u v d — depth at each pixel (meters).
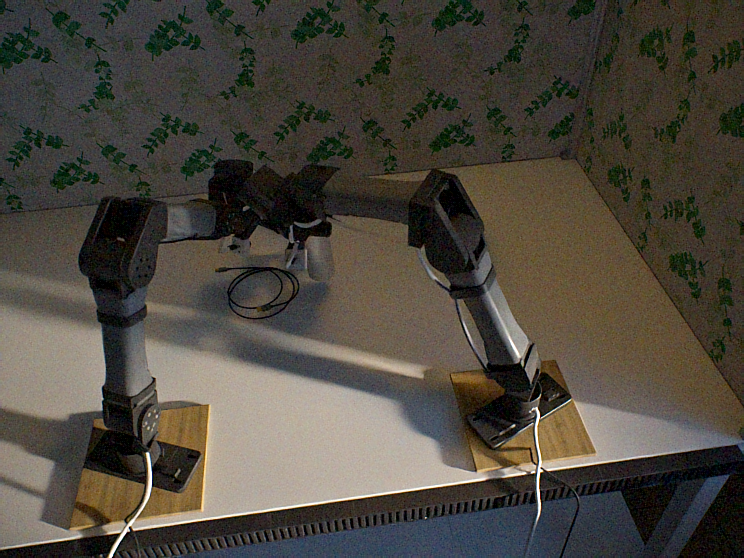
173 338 1.308
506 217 1.570
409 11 1.443
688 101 1.200
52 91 1.454
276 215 1.055
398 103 1.591
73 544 0.997
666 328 1.284
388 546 1.596
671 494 1.923
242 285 1.419
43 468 1.094
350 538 1.614
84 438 1.136
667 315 1.311
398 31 1.470
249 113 1.554
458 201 0.957
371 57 1.502
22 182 1.595
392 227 1.555
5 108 1.465
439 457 1.085
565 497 1.070
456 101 1.609
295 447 1.109
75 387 1.222
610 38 1.476
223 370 1.241
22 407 1.191
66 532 1.008
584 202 1.605
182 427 1.137
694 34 1.158
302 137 1.617
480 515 1.648
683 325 1.289
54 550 0.991
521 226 1.542
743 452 1.135
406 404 1.168
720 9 1.079
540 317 1.318
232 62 1.465
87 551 0.988
